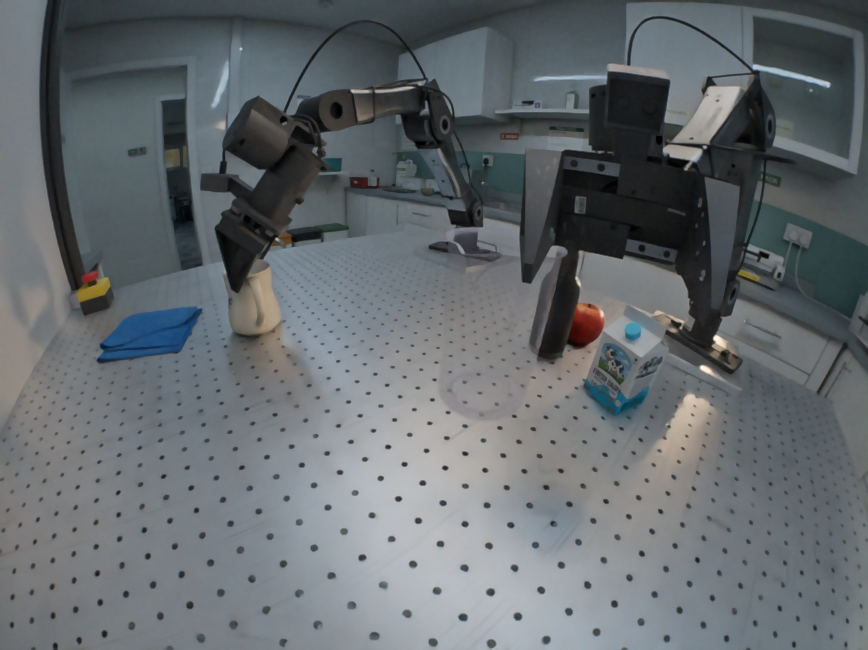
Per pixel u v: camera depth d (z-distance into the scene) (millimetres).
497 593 157
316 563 169
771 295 757
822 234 754
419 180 2537
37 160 289
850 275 664
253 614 127
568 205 206
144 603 105
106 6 722
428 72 2009
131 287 572
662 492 217
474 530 202
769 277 903
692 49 795
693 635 101
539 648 121
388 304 549
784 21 409
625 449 269
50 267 364
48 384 250
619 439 282
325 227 2667
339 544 185
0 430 152
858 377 395
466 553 185
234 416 283
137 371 318
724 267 114
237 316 402
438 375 376
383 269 720
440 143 553
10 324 219
